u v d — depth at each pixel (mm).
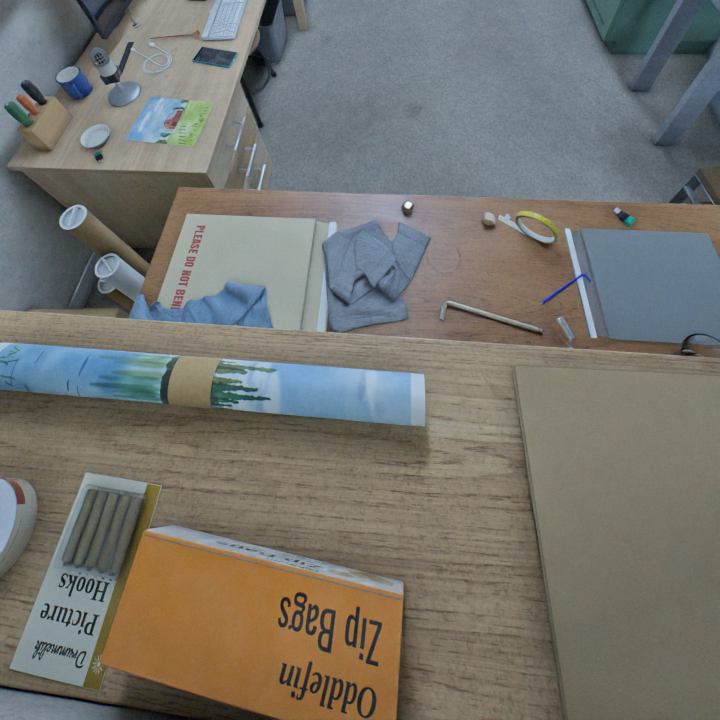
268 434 410
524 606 331
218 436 412
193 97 1576
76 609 346
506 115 2313
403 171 2142
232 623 299
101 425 424
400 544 357
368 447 398
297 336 462
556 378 403
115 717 304
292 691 278
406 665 317
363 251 985
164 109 1548
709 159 2060
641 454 365
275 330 467
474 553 350
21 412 436
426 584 342
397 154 2207
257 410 404
